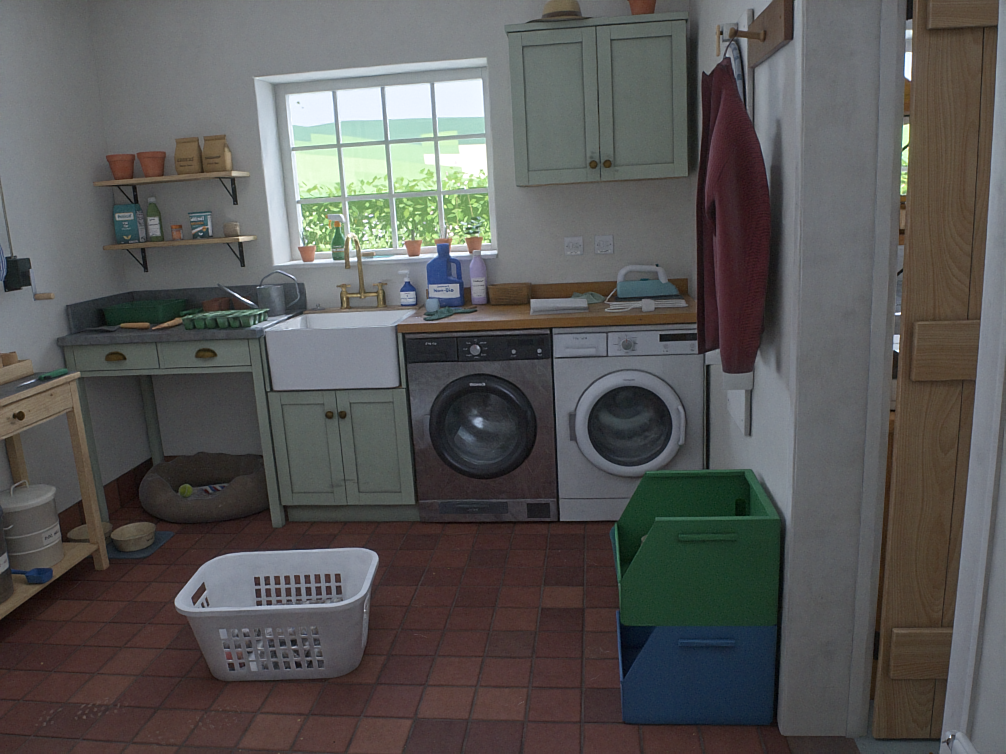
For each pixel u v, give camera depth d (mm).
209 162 3598
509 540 3218
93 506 3071
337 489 3408
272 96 3837
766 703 1993
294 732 2086
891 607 1825
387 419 3318
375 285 3720
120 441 3836
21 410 2689
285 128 3898
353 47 3544
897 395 1725
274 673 2318
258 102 3670
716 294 1986
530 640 2475
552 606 2676
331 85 3826
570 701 2158
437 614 2665
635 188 3545
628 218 3578
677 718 2031
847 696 1918
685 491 2259
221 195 3765
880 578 1992
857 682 1896
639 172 3239
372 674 2336
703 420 3176
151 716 2180
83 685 2341
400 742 2027
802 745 1922
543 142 3262
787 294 1843
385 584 2898
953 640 981
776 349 1975
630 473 3209
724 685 1994
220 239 3608
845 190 1655
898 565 1800
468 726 2080
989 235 866
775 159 1909
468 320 3152
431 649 2454
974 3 1504
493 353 3205
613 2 3378
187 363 3345
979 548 912
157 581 3009
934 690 1864
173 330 3361
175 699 2252
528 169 3294
